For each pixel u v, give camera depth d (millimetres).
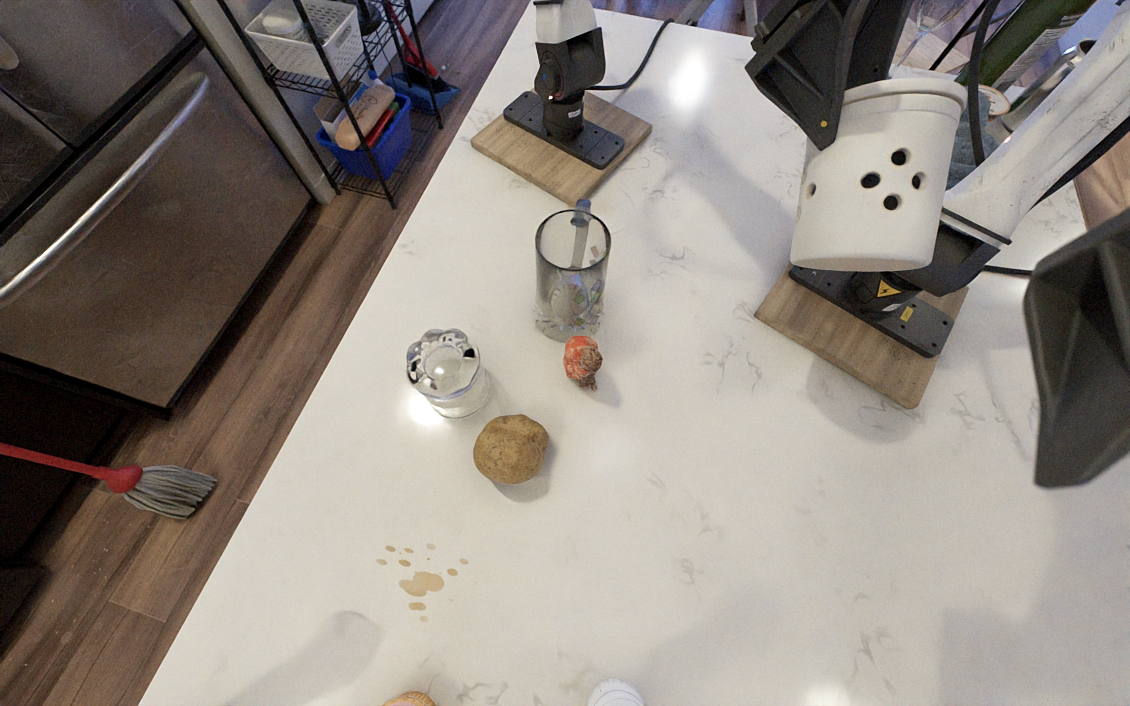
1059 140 358
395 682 405
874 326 547
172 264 1238
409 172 1901
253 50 1304
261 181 1452
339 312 1608
